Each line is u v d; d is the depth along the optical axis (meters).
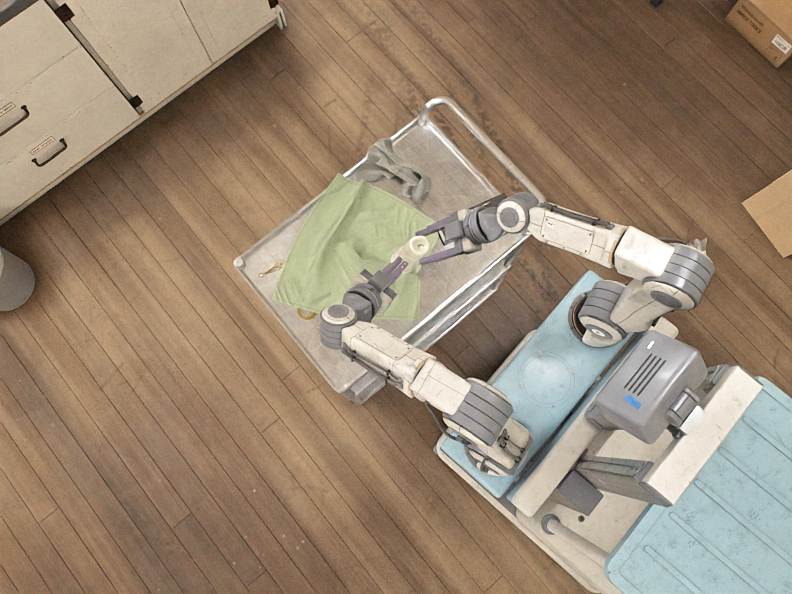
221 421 2.433
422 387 1.044
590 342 1.468
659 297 1.088
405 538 2.333
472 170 1.786
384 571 2.310
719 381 1.040
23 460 2.415
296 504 2.365
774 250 2.538
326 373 1.676
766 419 1.289
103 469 2.403
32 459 2.415
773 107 2.669
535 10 2.785
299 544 2.335
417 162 1.798
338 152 2.659
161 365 2.483
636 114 2.672
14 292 2.440
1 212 2.482
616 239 1.084
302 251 1.747
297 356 2.481
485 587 2.293
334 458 2.398
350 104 2.704
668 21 2.762
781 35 2.583
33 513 2.374
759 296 2.501
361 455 2.398
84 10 2.018
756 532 1.242
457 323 2.352
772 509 1.253
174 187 2.638
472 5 2.795
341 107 2.702
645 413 0.950
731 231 2.558
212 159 2.662
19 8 1.851
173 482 2.389
